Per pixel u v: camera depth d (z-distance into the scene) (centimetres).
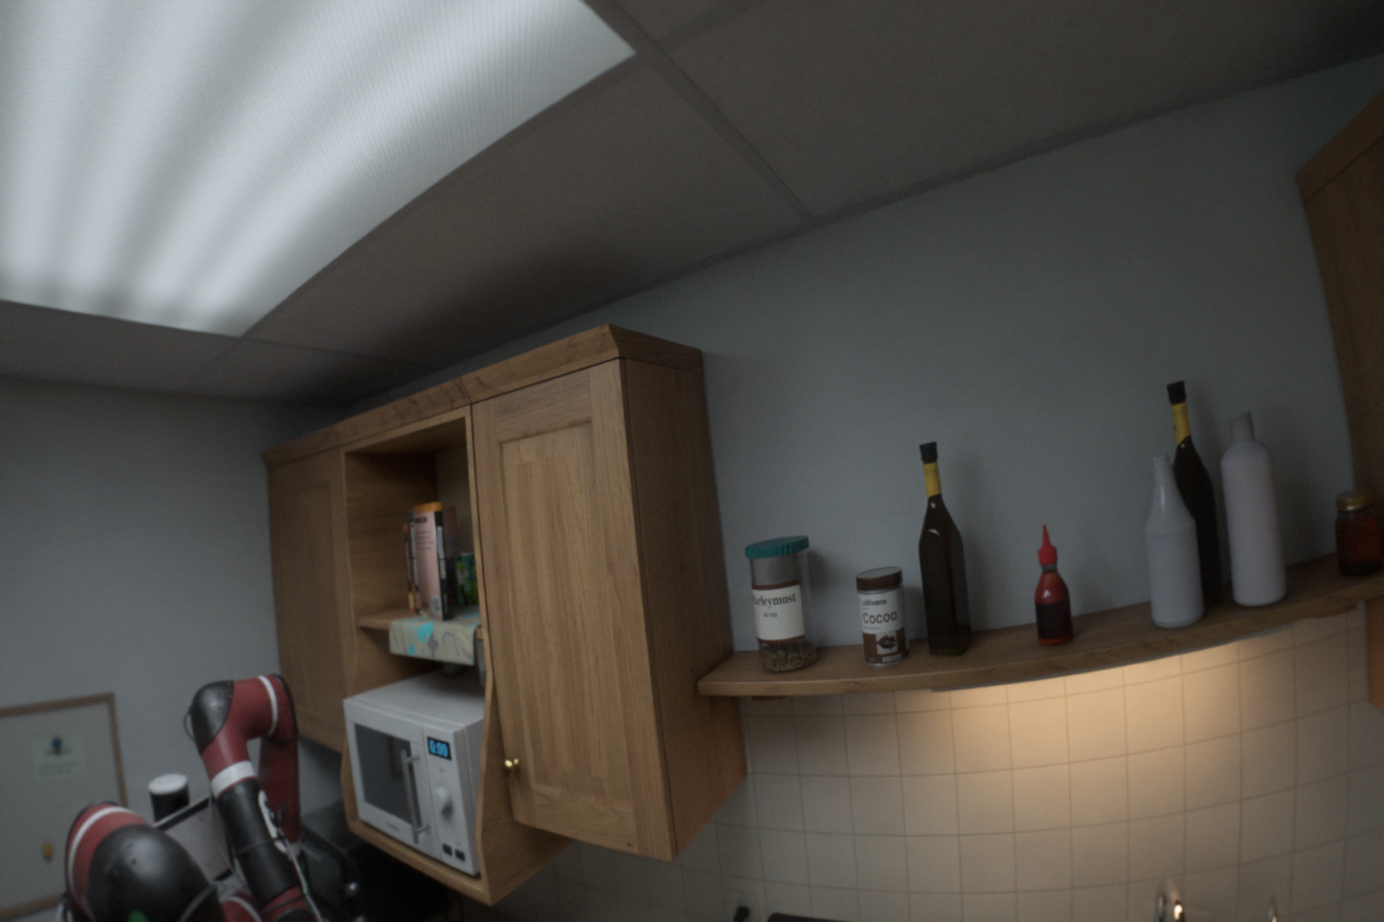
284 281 97.8
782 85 72.8
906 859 97.2
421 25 52.5
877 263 112.6
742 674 103.7
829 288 117.2
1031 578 93.3
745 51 65.6
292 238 84.4
